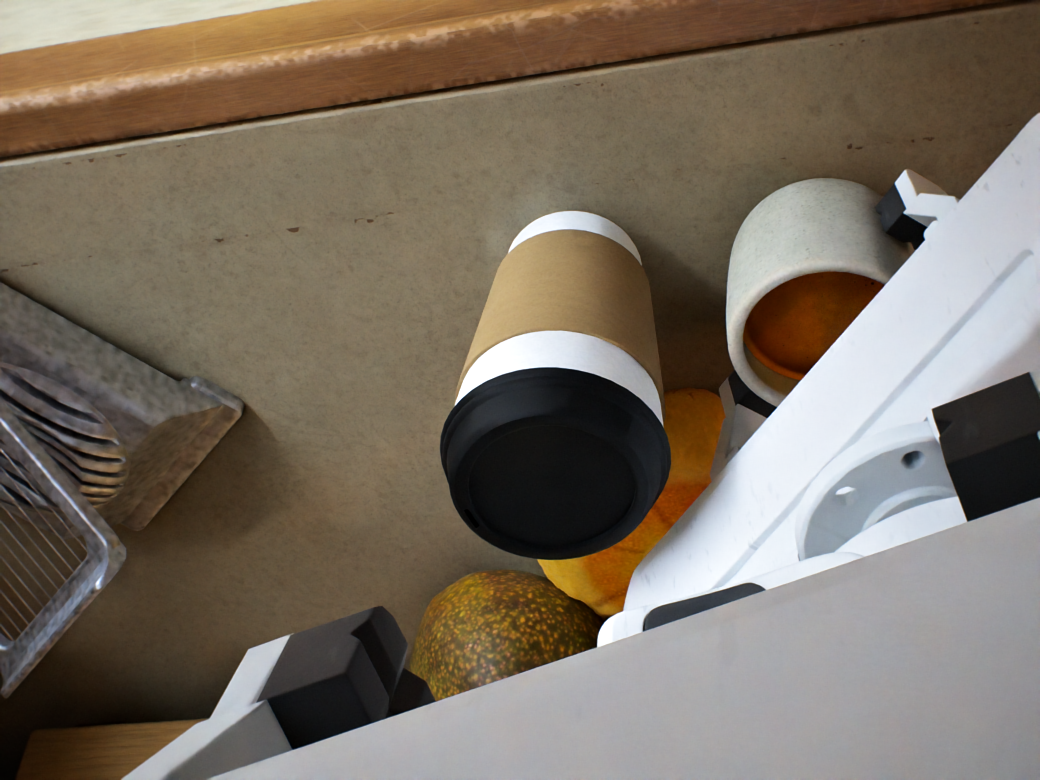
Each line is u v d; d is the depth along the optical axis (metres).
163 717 0.783
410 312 0.630
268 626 0.740
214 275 0.626
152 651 0.755
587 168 0.587
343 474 0.682
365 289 0.625
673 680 0.122
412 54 0.564
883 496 0.476
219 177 0.600
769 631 0.123
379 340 0.639
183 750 0.169
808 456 0.511
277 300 0.631
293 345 0.644
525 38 0.558
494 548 0.702
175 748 0.171
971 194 0.495
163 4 0.660
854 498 0.477
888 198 0.548
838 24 0.548
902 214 0.538
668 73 0.563
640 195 0.593
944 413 0.170
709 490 0.549
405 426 0.665
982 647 0.110
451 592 0.675
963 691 0.106
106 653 0.758
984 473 0.160
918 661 0.111
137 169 0.600
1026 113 0.563
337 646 0.179
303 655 0.181
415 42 0.562
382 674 0.183
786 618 0.123
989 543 0.121
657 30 0.553
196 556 0.717
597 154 0.584
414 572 0.714
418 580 0.717
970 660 0.109
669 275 0.612
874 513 0.478
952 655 0.110
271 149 0.591
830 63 0.557
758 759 0.109
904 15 0.545
